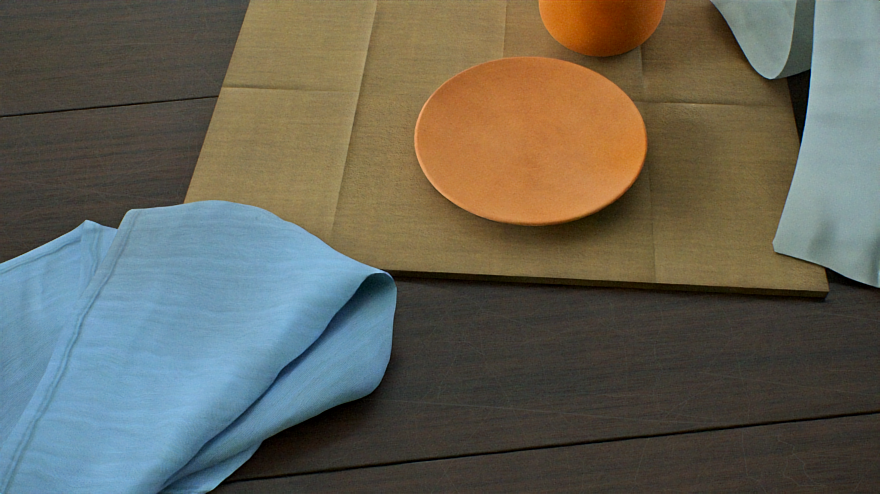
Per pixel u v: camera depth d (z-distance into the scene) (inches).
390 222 15.94
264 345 13.52
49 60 19.05
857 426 13.54
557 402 13.94
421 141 16.40
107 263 15.25
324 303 13.69
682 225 15.68
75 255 15.84
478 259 15.40
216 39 19.27
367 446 13.62
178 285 14.61
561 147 16.54
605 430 13.64
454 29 18.94
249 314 14.09
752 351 14.35
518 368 14.32
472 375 14.27
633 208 15.94
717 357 14.31
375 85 18.02
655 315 14.81
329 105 17.73
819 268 15.04
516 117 17.02
